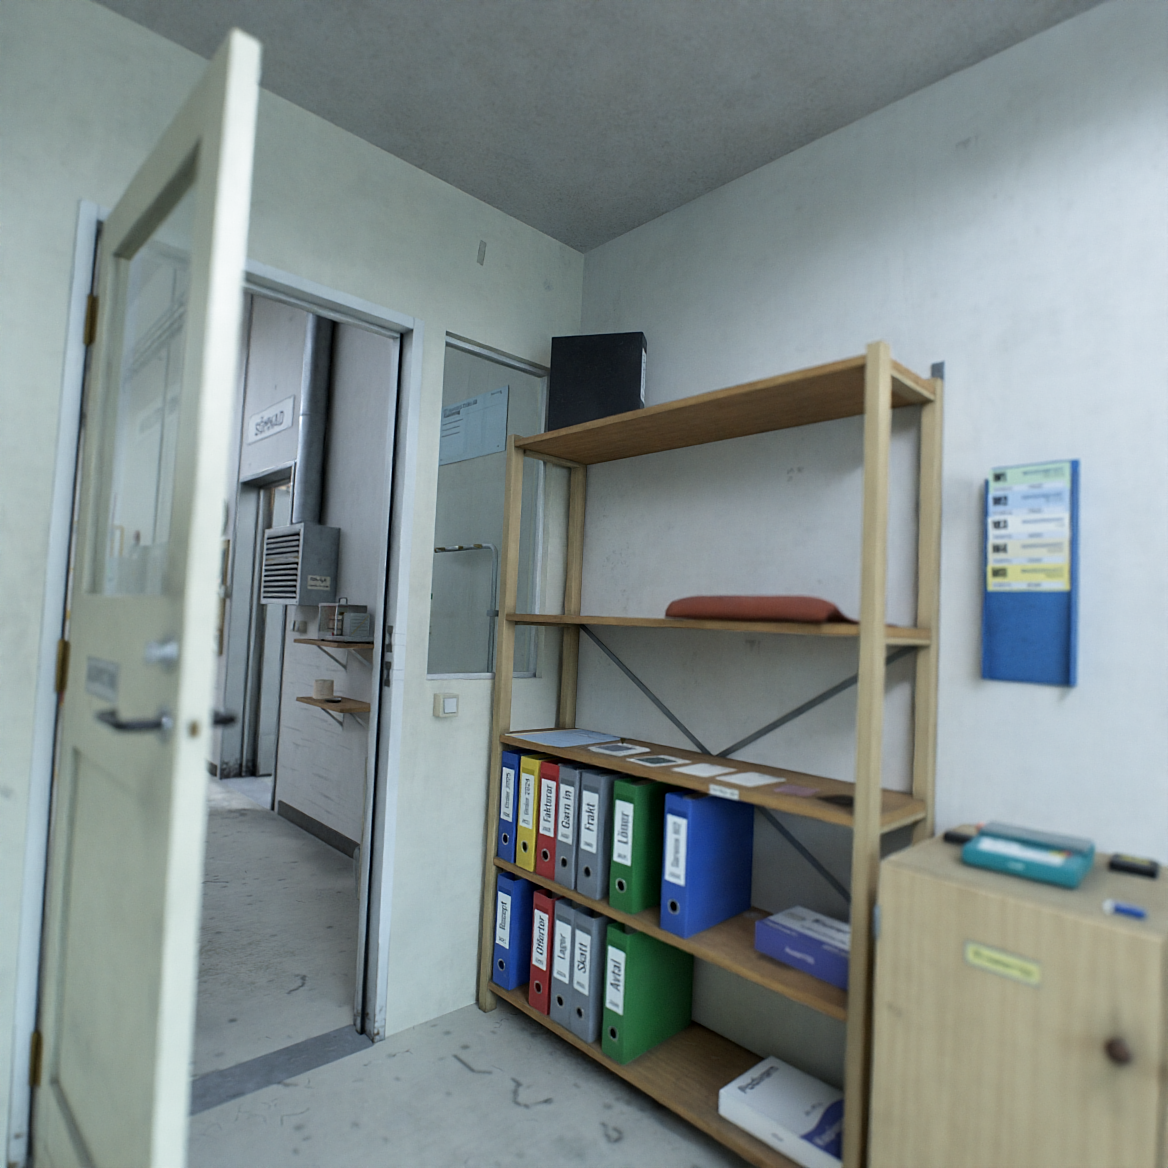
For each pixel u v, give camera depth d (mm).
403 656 2060
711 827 1746
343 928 2717
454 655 2994
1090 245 1441
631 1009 1803
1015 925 1090
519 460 2273
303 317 4450
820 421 1838
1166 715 1306
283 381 4620
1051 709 1440
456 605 3008
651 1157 1605
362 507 3691
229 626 5023
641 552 2275
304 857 3485
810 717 1820
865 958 1353
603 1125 1703
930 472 1596
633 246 2391
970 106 1629
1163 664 1314
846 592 1773
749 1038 1882
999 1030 1095
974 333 1594
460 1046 1997
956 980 1144
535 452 2303
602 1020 1905
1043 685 1453
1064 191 1480
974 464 1577
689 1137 1674
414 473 2087
